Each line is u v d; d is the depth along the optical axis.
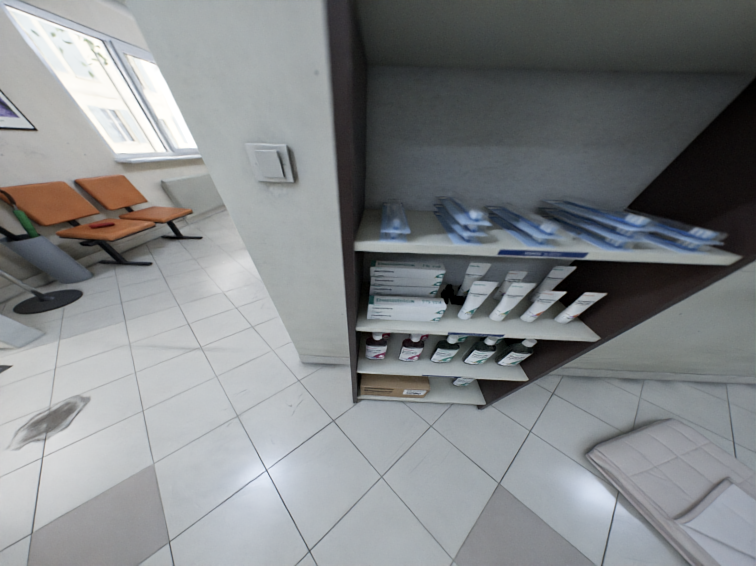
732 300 0.702
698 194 0.373
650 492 0.745
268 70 0.347
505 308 0.513
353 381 0.808
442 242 0.340
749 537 0.653
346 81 0.195
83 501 0.741
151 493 0.762
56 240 1.864
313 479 0.805
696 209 0.374
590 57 0.279
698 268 0.366
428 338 0.871
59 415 0.966
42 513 0.715
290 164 0.445
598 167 0.422
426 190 0.470
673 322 0.805
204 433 0.922
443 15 0.199
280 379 1.140
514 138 0.393
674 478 0.775
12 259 1.645
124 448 0.870
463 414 1.014
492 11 0.191
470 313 0.531
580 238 0.371
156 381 1.113
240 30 0.316
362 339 0.858
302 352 1.146
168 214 2.286
